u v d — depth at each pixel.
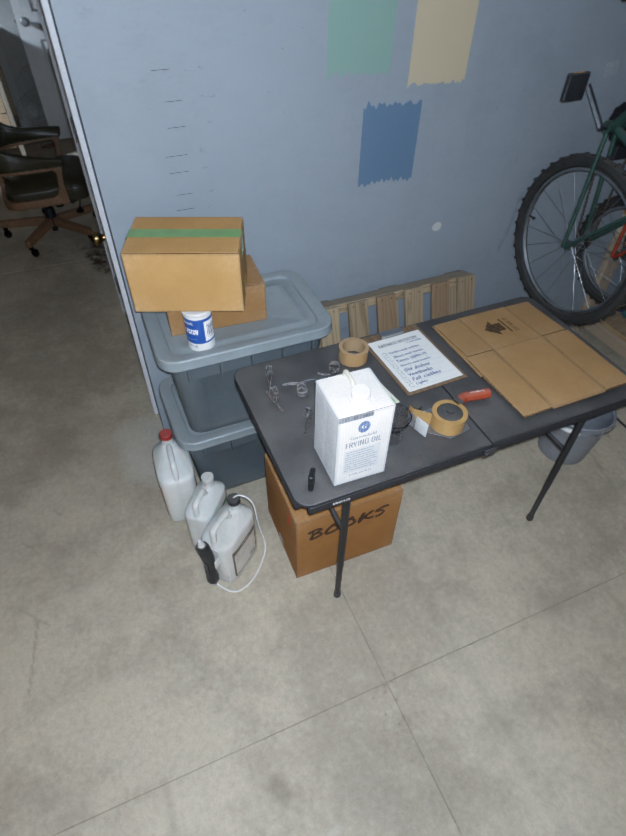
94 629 1.866
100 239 2.067
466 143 2.044
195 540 2.052
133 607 1.923
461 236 2.344
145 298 1.601
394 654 1.818
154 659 1.798
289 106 1.704
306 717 1.680
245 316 1.830
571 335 1.884
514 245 2.448
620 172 1.882
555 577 2.023
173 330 1.776
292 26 1.560
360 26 1.629
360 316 2.253
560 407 1.656
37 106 5.036
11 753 1.604
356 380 1.349
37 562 2.043
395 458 1.506
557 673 1.781
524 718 1.685
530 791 1.552
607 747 1.632
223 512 1.835
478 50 1.821
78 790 1.541
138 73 1.491
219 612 1.914
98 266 3.554
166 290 1.583
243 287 1.623
